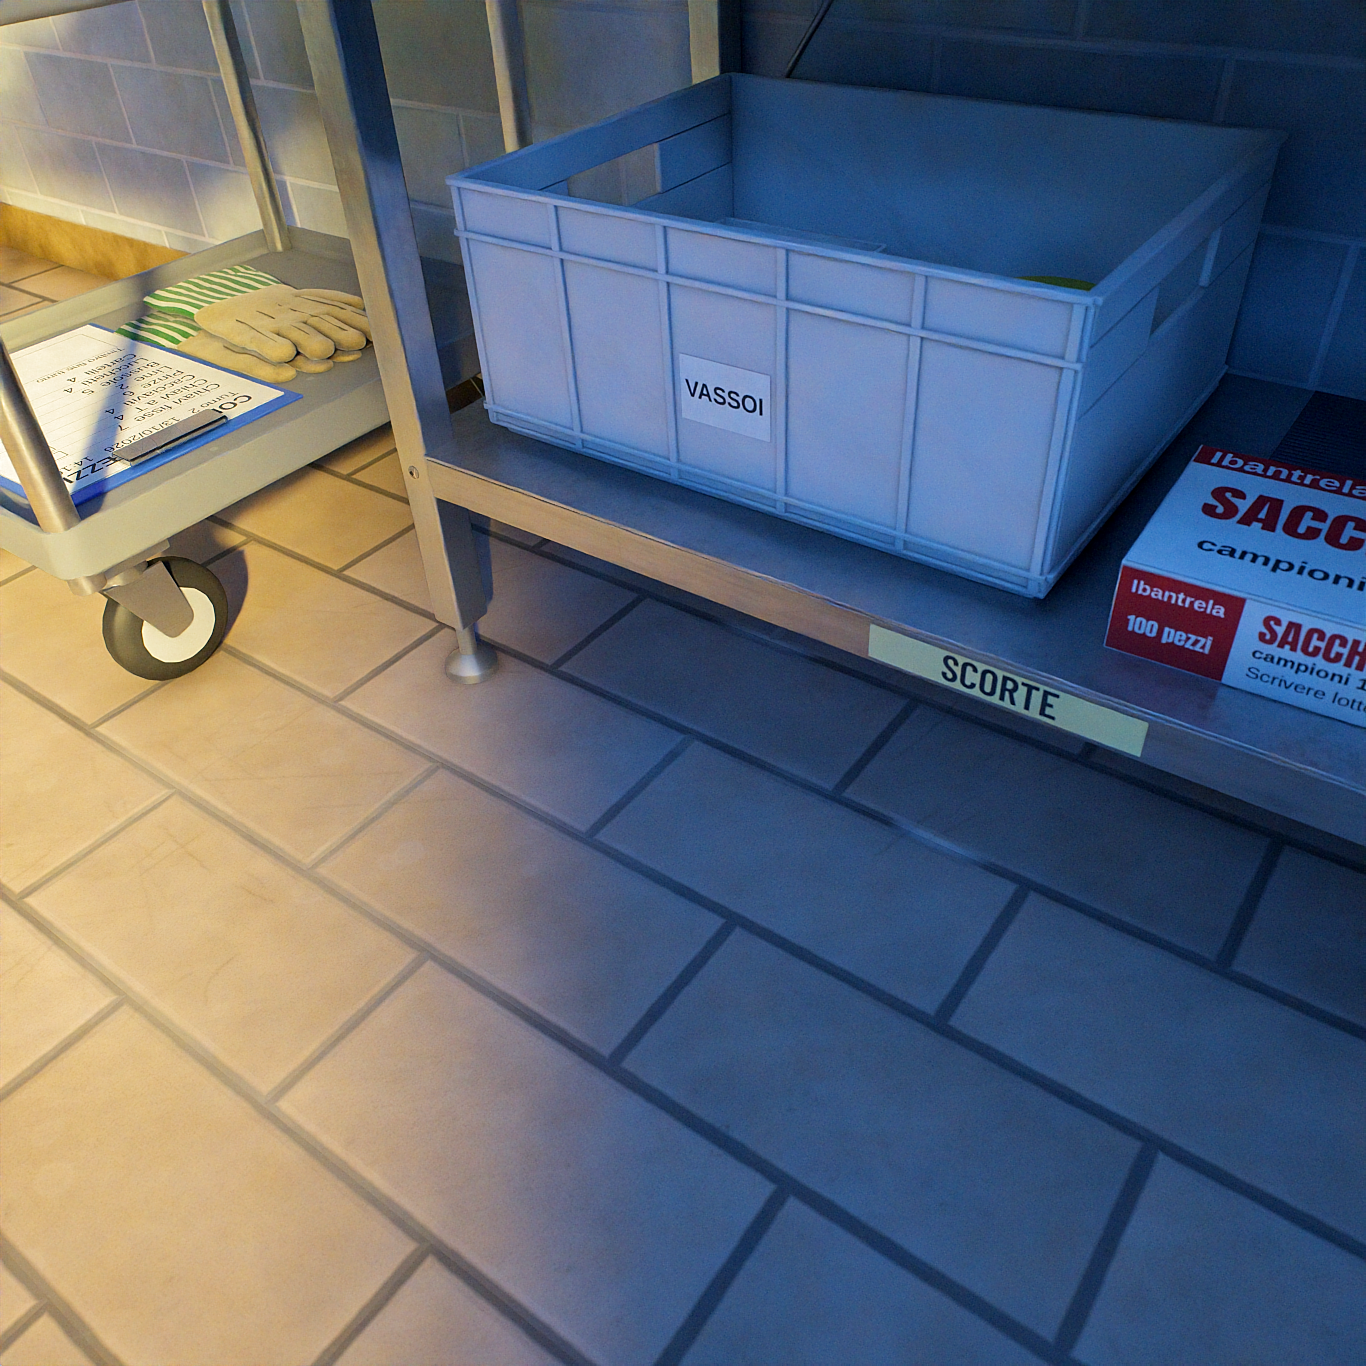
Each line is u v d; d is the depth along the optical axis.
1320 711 0.540
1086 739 0.580
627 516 0.711
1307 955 0.676
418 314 0.740
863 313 0.580
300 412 0.961
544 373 0.742
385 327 0.737
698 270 0.627
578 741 0.853
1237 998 0.656
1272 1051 0.629
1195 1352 0.516
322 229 1.342
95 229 1.637
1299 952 0.678
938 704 0.866
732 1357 0.523
